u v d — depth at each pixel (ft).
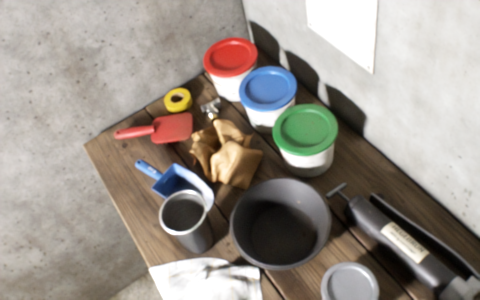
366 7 2.721
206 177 3.700
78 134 4.229
